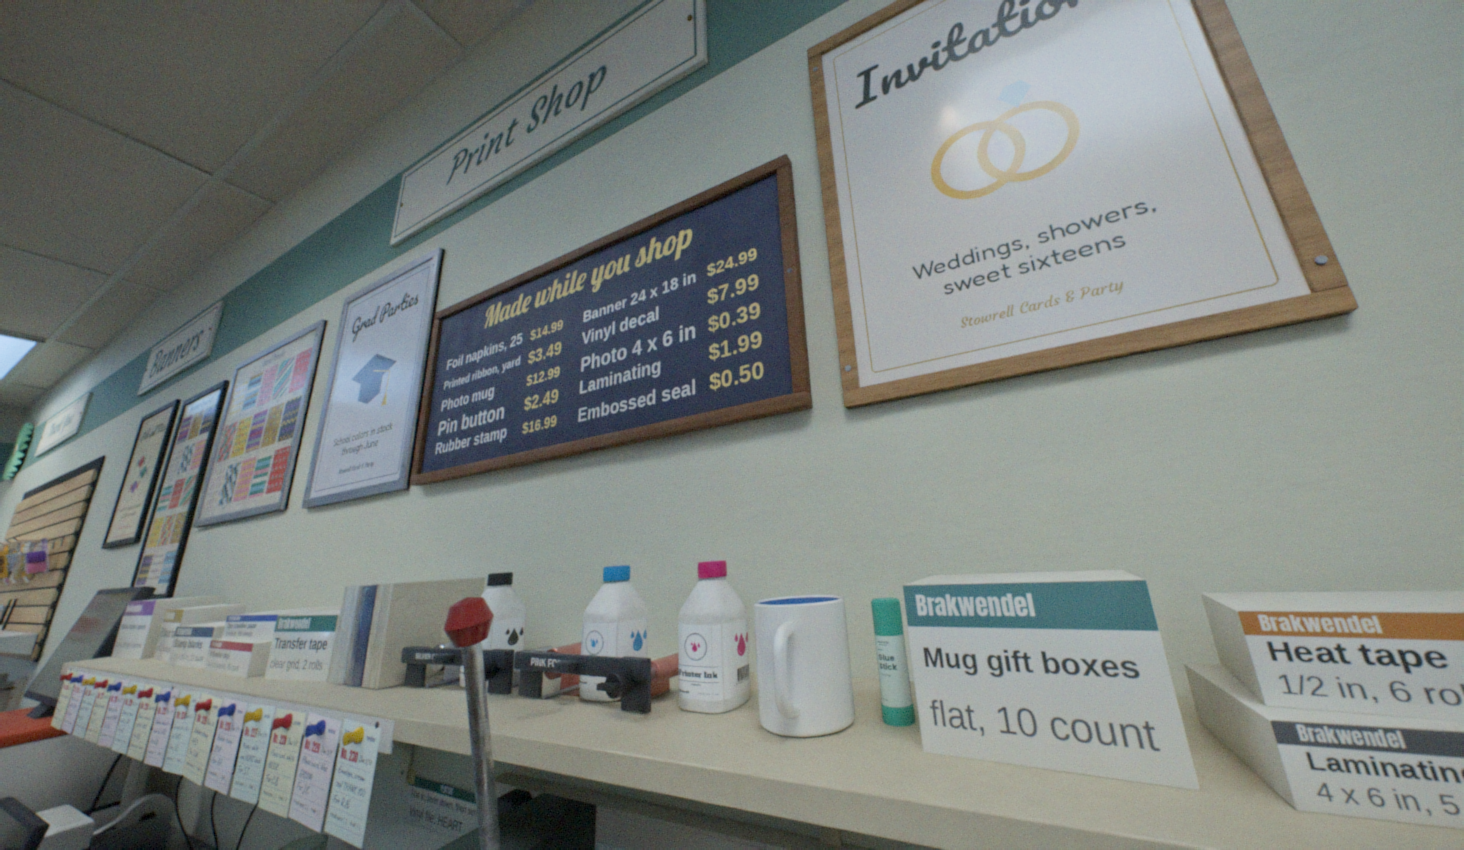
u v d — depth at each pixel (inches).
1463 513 14.29
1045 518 19.11
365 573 40.75
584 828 19.03
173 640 36.77
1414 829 8.57
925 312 22.89
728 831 21.16
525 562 32.14
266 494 52.60
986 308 21.63
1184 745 10.50
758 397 25.83
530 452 32.95
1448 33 16.78
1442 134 16.29
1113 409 18.87
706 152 32.80
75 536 85.85
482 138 47.29
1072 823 9.37
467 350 39.95
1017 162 22.44
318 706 22.00
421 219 49.56
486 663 21.03
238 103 58.52
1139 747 10.85
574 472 31.88
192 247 82.65
